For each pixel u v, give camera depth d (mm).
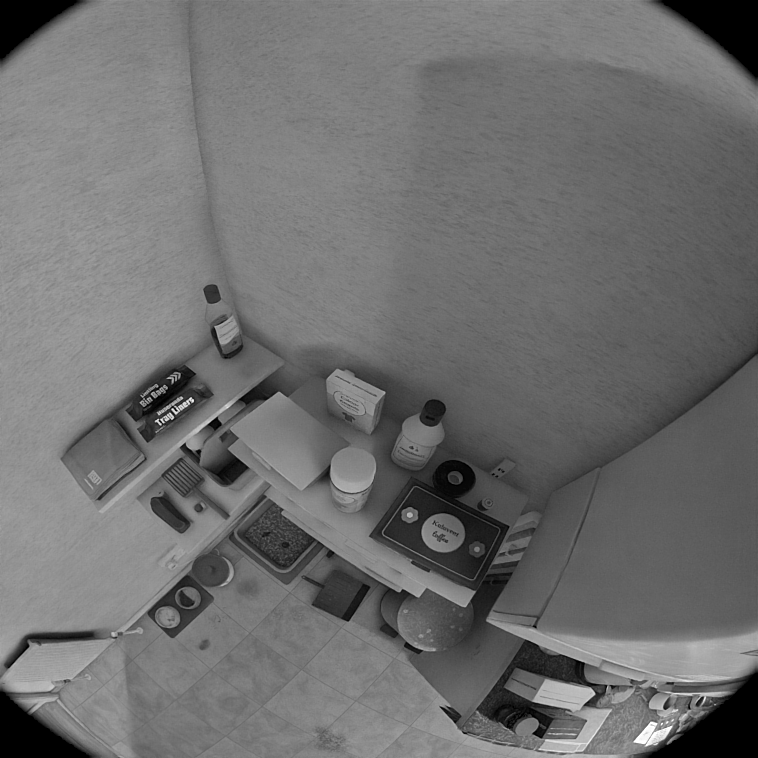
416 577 494
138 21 190
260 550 1557
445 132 269
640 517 265
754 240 152
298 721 934
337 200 411
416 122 275
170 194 493
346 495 456
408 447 558
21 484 477
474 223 330
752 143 97
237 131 402
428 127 273
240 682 1053
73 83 209
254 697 1004
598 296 299
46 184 295
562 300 329
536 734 387
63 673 628
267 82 310
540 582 358
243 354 814
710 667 108
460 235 351
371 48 224
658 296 254
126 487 552
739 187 135
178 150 443
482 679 663
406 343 539
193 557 1418
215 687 1006
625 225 233
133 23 187
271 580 1464
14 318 362
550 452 505
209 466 889
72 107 241
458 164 289
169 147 425
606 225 245
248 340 849
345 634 1304
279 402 611
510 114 221
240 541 1488
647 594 176
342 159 357
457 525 513
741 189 134
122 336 585
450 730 916
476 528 510
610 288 284
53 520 588
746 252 164
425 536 498
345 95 285
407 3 164
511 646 713
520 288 353
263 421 581
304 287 594
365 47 226
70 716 522
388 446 666
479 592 1272
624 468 364
